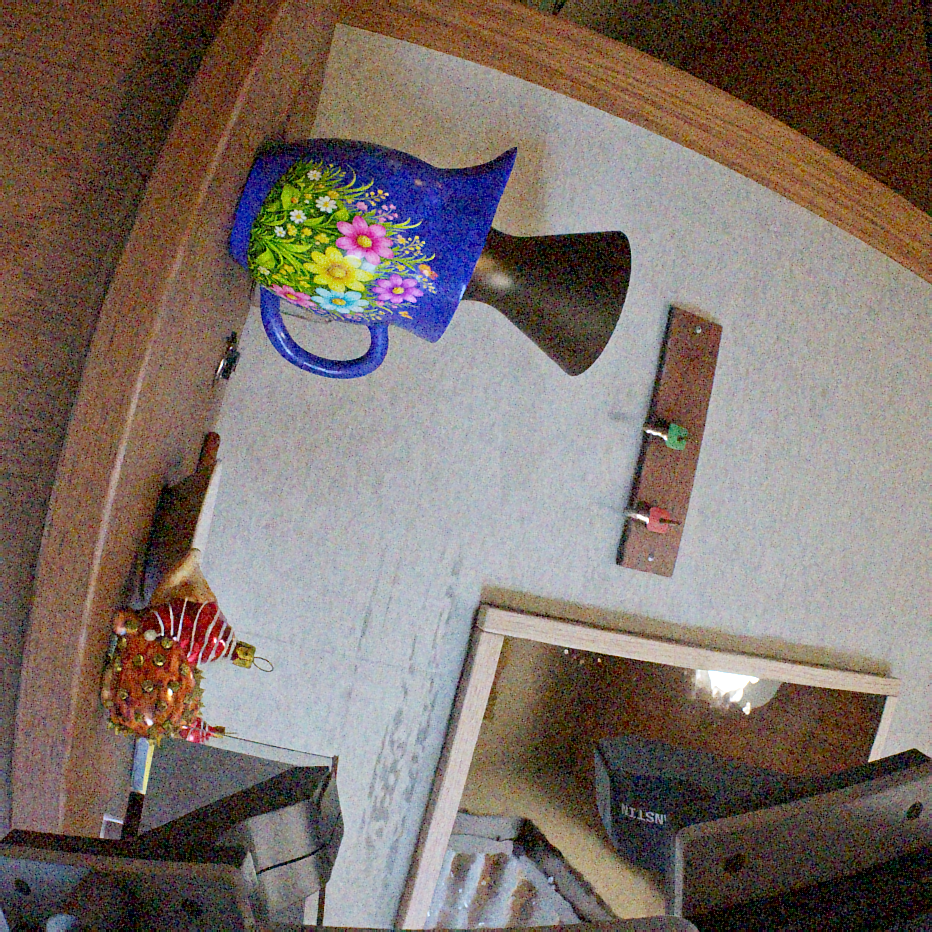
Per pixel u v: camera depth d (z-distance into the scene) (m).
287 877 0.133
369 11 0.675
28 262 0.258
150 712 0.298
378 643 0.678
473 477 0.700
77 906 0.076
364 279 0.363
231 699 0.644
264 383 0.654
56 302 0.262
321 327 0.666
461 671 0.697
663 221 0.752
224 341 0.505
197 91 0.257
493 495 0.705
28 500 0.259
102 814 0.356
